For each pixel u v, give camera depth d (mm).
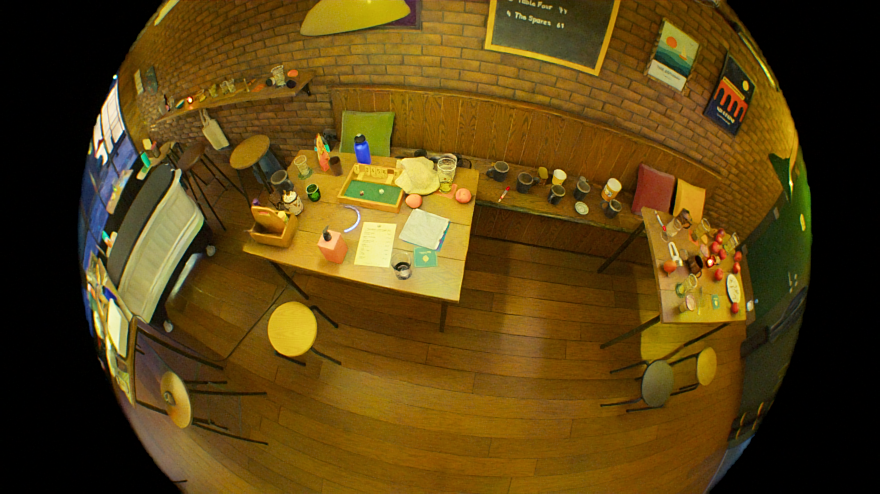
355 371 1611
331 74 1609
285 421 1372
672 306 1096
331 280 1921
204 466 925
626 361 1653
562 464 1293
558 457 1325
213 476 900
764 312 1328
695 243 1302
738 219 1785
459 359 1687
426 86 1644
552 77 1421
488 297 1909
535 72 1422
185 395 736
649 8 806
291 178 1417
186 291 1745
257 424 1317
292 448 1276
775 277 1219
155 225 1205
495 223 1933
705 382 1092
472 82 1570
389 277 1151
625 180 1828
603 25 1031
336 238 1087
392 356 1679
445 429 1450
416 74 1572
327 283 1908
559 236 1924
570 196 1812
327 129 2028
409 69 1546
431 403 1535
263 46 1374
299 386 1517
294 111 1900
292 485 1109
